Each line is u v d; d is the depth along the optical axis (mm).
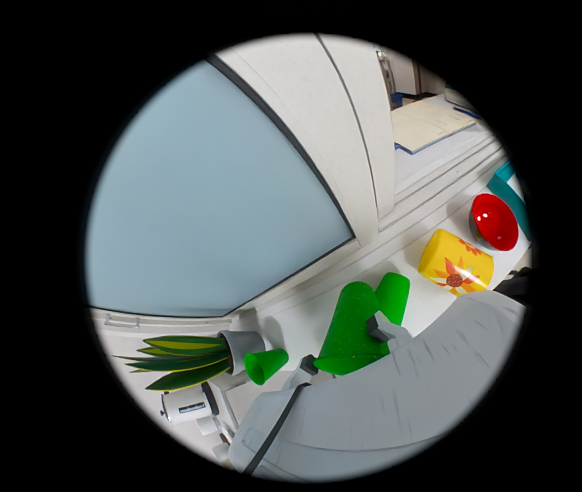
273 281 266
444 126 139
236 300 298
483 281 68
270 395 70
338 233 188
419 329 156
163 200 54
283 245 167
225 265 155
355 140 65
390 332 57
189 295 186
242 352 255
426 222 187
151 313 185
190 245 101
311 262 244
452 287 107
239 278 202
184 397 176
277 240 153
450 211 156
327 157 74
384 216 242
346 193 111
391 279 170
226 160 59
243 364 243
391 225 229
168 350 131
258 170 74
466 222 133
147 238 64
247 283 230
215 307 297
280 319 329
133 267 72
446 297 141
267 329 347
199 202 73
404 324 175
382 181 149
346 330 92
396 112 247
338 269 275
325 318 263
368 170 91
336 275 274
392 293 157
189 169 50
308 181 97
